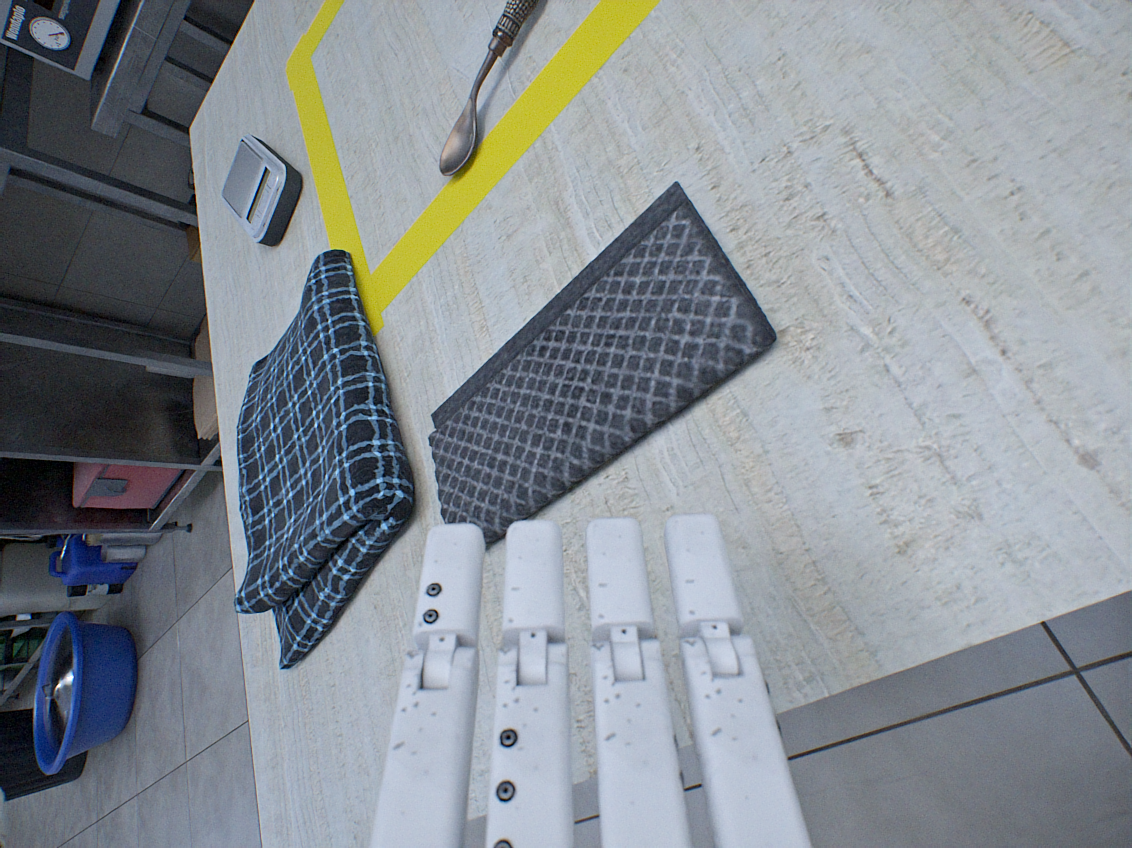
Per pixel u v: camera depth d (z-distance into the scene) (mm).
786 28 269
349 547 392
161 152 1779
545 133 361
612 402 280
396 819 106
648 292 281
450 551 148
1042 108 204
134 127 1697
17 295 2006
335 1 578
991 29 217
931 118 225
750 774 110
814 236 248
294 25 636
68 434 1881
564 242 339
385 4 513
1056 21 204
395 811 107
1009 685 746
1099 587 178
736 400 260
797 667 229
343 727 409
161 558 2650
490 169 390
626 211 313
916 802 790
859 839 825
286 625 442
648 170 308
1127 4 193
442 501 348
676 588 143
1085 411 186
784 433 245
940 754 781
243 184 600
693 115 295
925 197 223
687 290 264
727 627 135
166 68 1544
